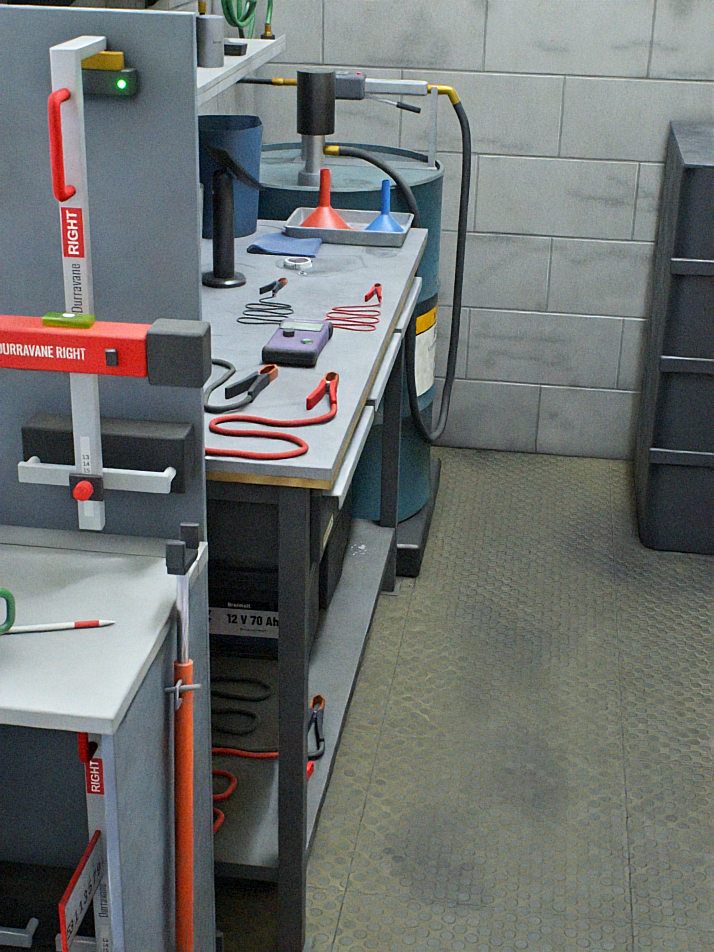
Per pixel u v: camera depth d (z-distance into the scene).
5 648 1.711
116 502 1.981
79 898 1.945
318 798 2.492
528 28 3.927
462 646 3.336
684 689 3.185
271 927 2.454
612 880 2.586
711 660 3.303
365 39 3.999
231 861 2.332
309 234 3.111
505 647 3.336
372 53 4.011
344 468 2.211
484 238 4.173
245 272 2.893
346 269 2.931
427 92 3.545
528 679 3.209
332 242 3.114
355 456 2.259
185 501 1.965
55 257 1.851
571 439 4.381
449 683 3.186
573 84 3.968
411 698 3.127
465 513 4.007
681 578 3.675
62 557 1.932
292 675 2.169
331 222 3.156
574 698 3.141
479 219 4.153
